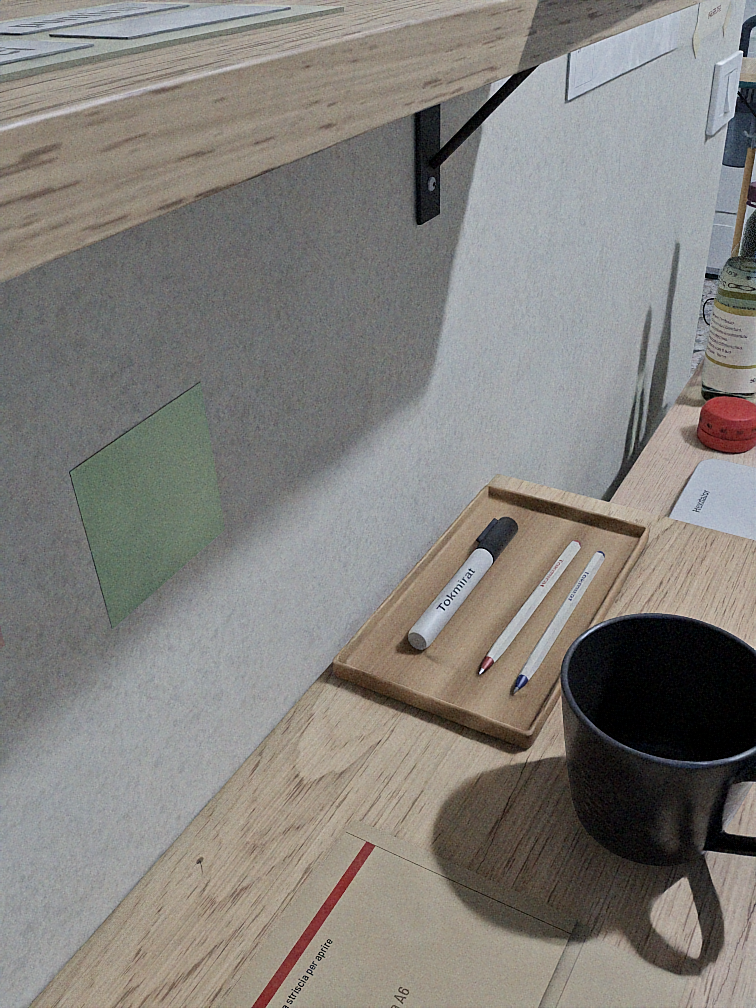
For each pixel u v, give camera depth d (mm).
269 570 485
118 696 402
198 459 409
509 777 496
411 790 490
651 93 868
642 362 1104
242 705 496
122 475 369
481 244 615
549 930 418
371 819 476
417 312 559
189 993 401
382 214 495
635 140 860
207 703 465
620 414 1071
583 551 655
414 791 490
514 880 444
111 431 358
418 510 634
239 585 464
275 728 529
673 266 1123
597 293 873
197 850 462
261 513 465
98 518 363
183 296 375
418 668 562
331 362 487
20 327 308
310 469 496
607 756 409
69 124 118
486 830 468
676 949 412
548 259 734
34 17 200
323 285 462
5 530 324
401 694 539
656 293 1080
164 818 457
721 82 1071
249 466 446
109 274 337
